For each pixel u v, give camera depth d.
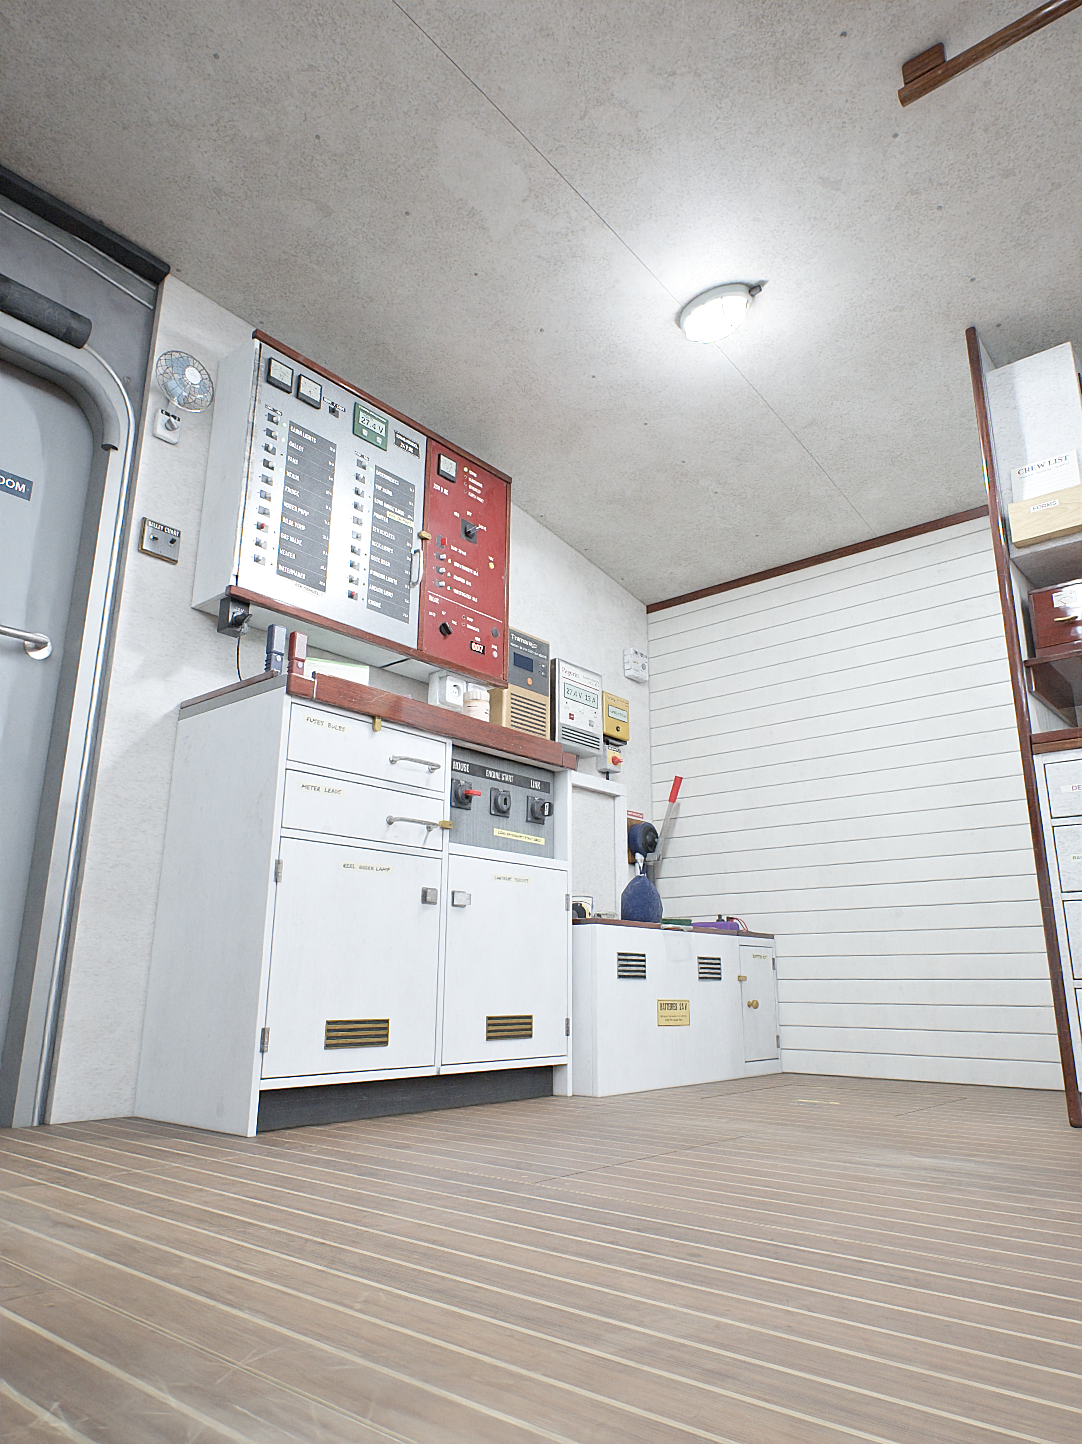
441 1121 1.977
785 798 3.364
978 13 1.753
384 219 2.263
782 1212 1.192
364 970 2.018
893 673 3.203
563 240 2.298
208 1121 1.843
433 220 2.259
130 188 2.197
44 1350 0.729
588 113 1.980
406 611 2.651
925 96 1.907
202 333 2.500
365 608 2.538
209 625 2.367
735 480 3.144
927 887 2.985
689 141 2.030
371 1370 0.695
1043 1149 1.675
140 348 2.385
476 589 2.893
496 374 2.768
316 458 2.496
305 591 2.395
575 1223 1.131
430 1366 0.703
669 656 3.826
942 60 1.792
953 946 2.899
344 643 2.573
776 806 3.382
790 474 3.087
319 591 2.428
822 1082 2.846
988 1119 2.057
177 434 2.365
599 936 2.538
